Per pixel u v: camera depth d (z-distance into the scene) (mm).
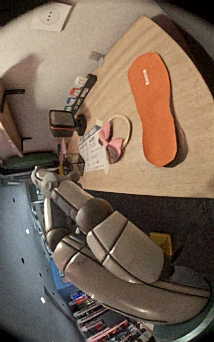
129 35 122
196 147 115
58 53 175
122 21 94
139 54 132
